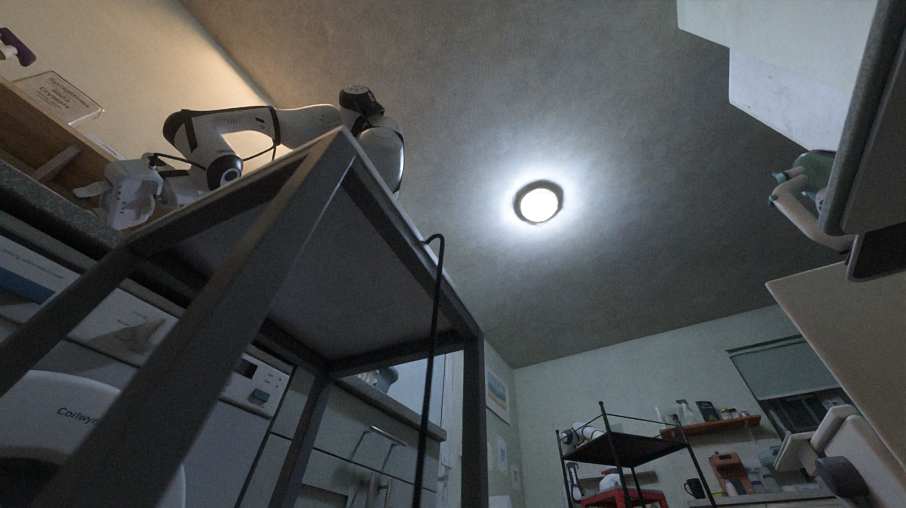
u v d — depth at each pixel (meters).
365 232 0.441
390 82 1.790
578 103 1.861
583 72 1.750
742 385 2.866
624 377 3.382
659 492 2.087
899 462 0.558
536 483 3.160
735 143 2.020
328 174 0.301
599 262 2.751
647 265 2.773
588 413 3.331
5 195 0.476
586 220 2.443
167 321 0.572
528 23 1.601
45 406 0.422
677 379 3.138
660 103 1.858
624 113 1.898
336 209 0.415
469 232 2.530
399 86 1.804
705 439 2.750
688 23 1.508
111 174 0.613
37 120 0.831
